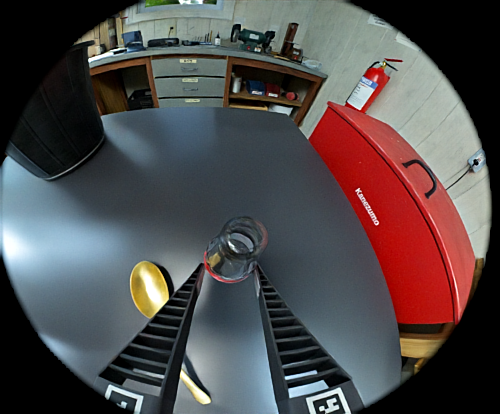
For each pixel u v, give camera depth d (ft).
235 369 0.461
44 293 0.385
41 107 0.313
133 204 0.774
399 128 1.916
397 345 0.541
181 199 0.849
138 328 0.479
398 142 1.252
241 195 0.941
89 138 0.771
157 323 0.250
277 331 0.246
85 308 0.447
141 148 1.008
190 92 2.998
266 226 0.859
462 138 0.869
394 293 0.881
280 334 0.251
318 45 2.817
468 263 0.542
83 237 0.612
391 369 0.436
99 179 0.807
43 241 0.515
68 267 0.511
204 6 1.960
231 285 0.663
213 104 3.443
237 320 0.585
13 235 0.420
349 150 1.247
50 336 0.271
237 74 4.294
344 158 1.324
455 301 0.365
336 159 1.424
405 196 0.822
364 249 0.900
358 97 2.118
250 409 0.339
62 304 0.406
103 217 0.695
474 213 0.874
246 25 2.698
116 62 1.786
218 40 2.921
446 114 0.988
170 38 2.379
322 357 0.176
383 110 2.092
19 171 0.636
